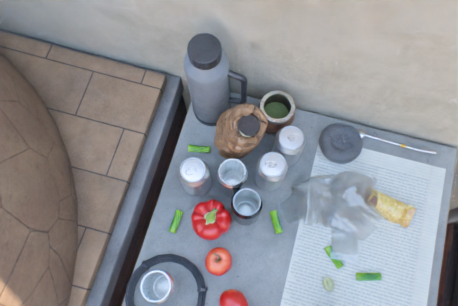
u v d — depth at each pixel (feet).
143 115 3.491
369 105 3.313
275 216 3.311
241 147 3.005
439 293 5.008
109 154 3.397
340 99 3.340
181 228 3.336
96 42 3.564
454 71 2.643
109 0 2.933
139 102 3.523
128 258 3.714
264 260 3.272
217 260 3.051
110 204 3.286
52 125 3.356
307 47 2.804
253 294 3.204
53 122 3.414
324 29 2.586
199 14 2.793
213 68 2.784
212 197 3.405
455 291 5.180
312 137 3.551
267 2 2.500
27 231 2.657
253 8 2.588
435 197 3.417
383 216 3.338
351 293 3.211
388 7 2.283
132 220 3.393
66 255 3.024
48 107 3.504
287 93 3.475
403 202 3.339
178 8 2.795
